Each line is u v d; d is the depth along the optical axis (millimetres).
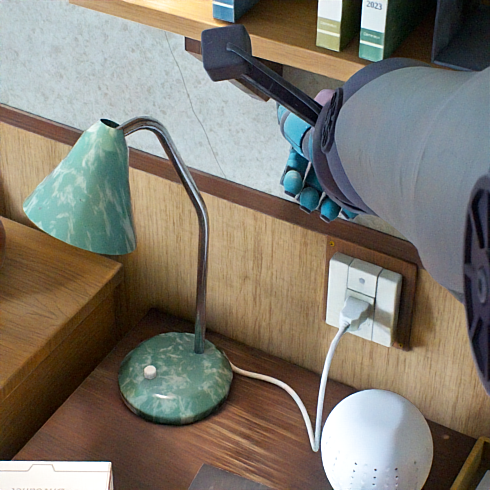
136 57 1234
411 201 346
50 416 1315
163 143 1114
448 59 865
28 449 1203
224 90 1193
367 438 1096
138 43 1223
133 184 1325
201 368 1269
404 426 1104
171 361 1275
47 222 1044
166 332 1363
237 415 1250
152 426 1234
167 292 1383
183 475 1177
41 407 1290
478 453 1173
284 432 1231
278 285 1281
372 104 478
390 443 1092
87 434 1223
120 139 1060
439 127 311
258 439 1221
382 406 1123
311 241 1225
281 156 1195
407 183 360
